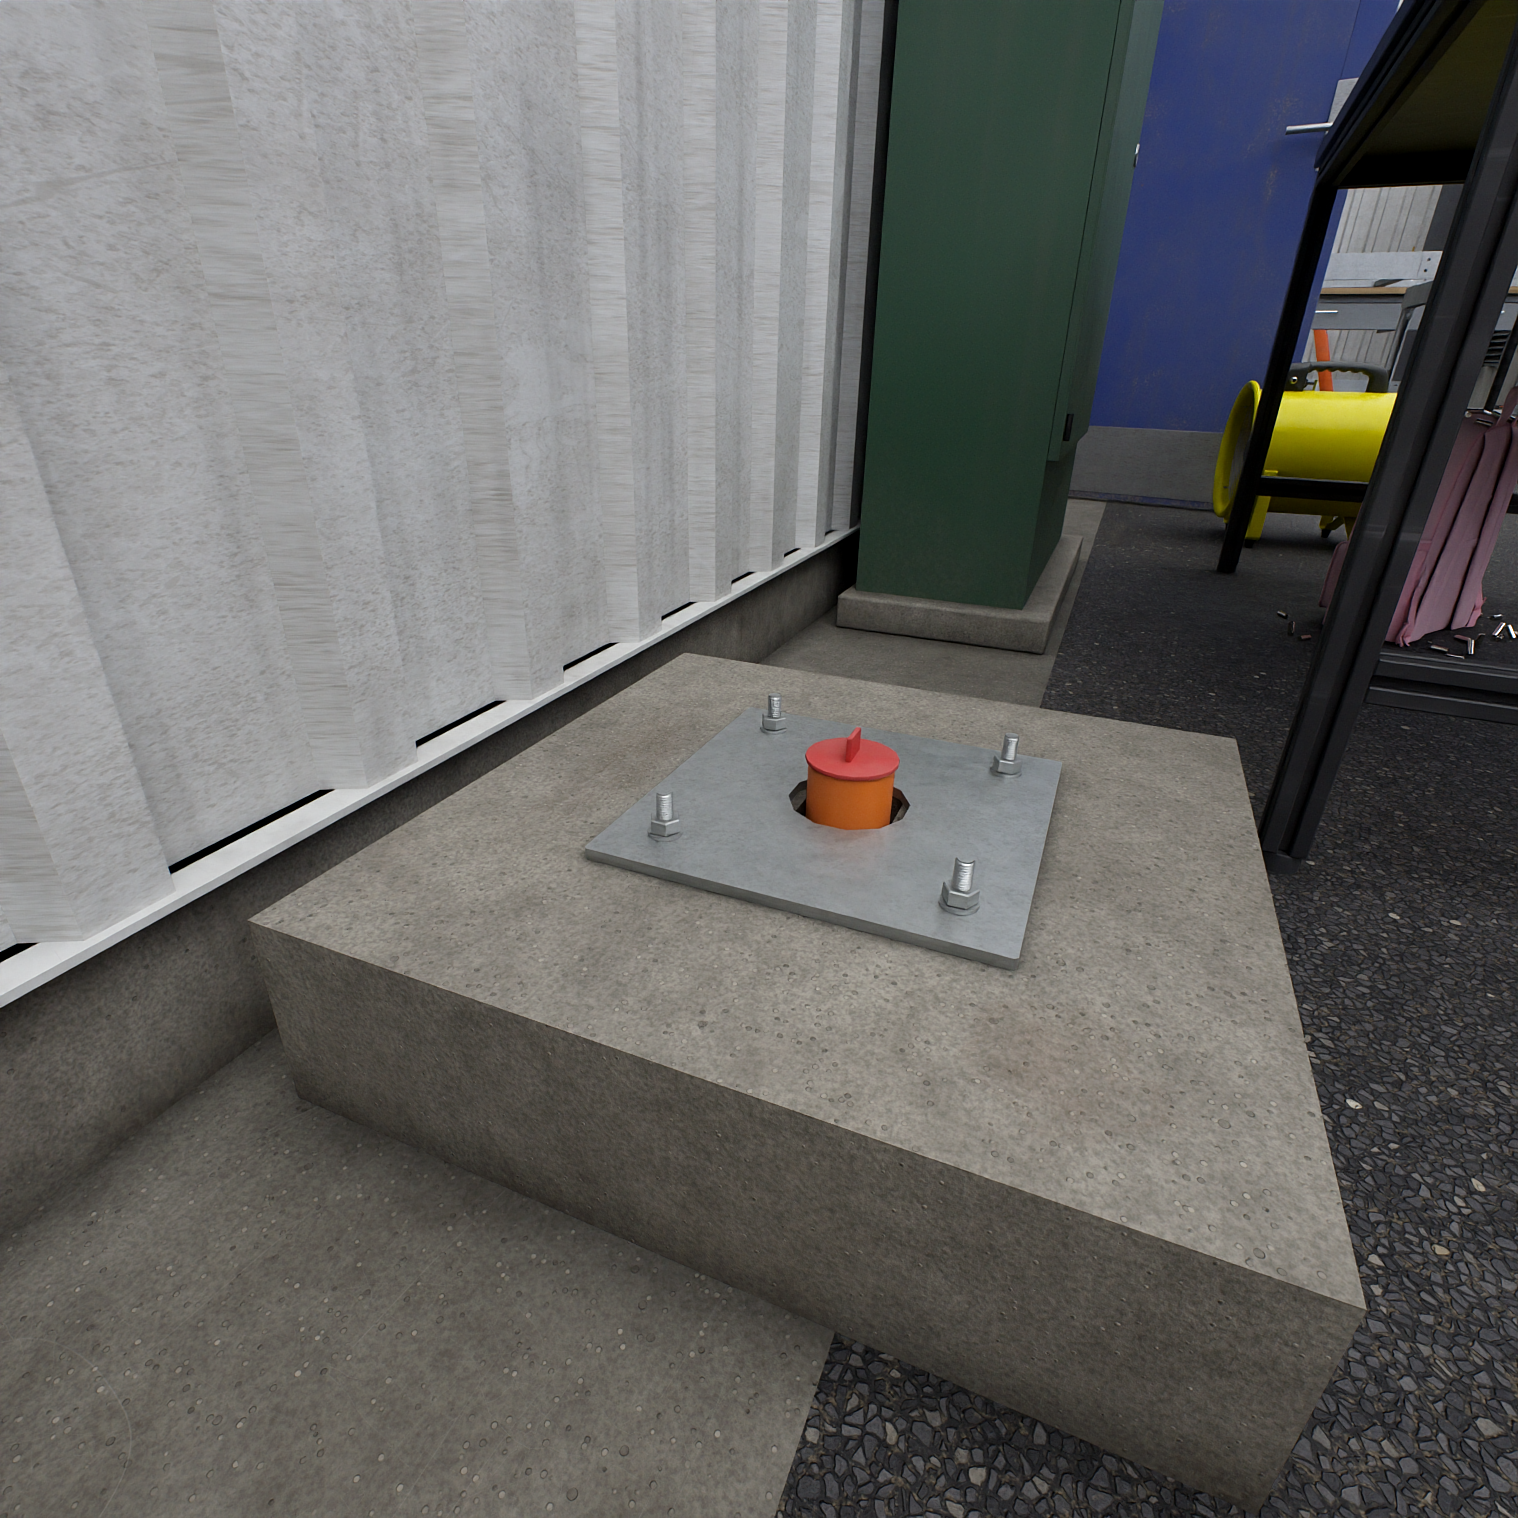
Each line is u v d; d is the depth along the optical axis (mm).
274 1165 510
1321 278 2551
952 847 569
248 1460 374
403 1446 380
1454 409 642
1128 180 1654
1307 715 764
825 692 854
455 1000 445
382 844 574
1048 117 1189
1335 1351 315
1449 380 643
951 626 1475
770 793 635
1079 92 1165
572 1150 457
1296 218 2533
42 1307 432
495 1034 443
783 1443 384
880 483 1476
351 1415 391
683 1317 434
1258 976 468
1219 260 2666
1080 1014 437
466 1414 392
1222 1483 364
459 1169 510
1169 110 2602
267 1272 450
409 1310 434
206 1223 475
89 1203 485
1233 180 2580
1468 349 626
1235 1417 347
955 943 475
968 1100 385
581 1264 458
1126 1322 350
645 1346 421
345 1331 424
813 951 479
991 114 1213
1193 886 548
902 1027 426
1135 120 1524
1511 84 567
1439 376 645
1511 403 1416
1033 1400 391
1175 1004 446
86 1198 487
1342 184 1699
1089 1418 381
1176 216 2685
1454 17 904
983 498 1419
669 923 500
